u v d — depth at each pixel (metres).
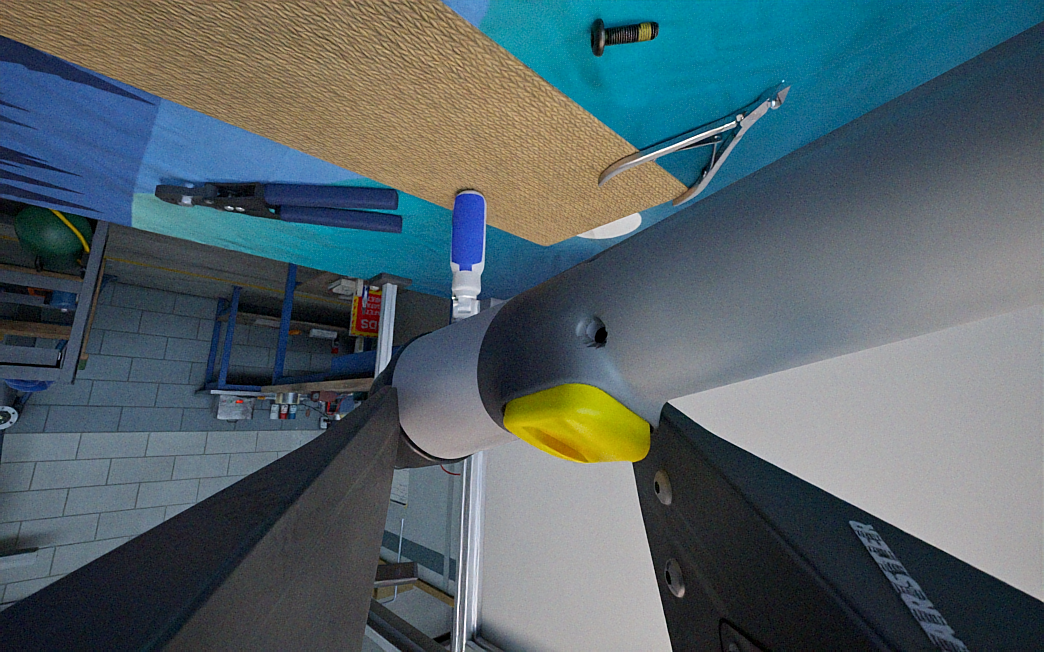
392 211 0.522
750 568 0.053
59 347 3.132
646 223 0.537
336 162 0.416
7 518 2.974
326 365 4.658
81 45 0.287
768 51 0.281
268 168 0.434
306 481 0.061
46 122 0.371
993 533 0.367
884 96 0.317
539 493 0.764
